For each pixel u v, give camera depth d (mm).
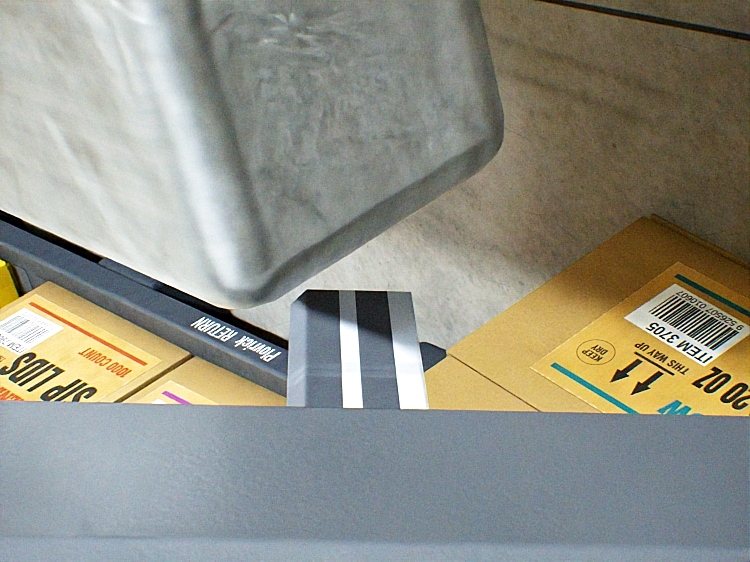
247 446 158
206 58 162
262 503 150
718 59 1436
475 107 184
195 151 165
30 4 171
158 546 144
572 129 1622
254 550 145
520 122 1675
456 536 146
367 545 145
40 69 177
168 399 2069
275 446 158
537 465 157
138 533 145
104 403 164
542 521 149
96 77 168
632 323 1477
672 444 161
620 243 1561
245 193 168
